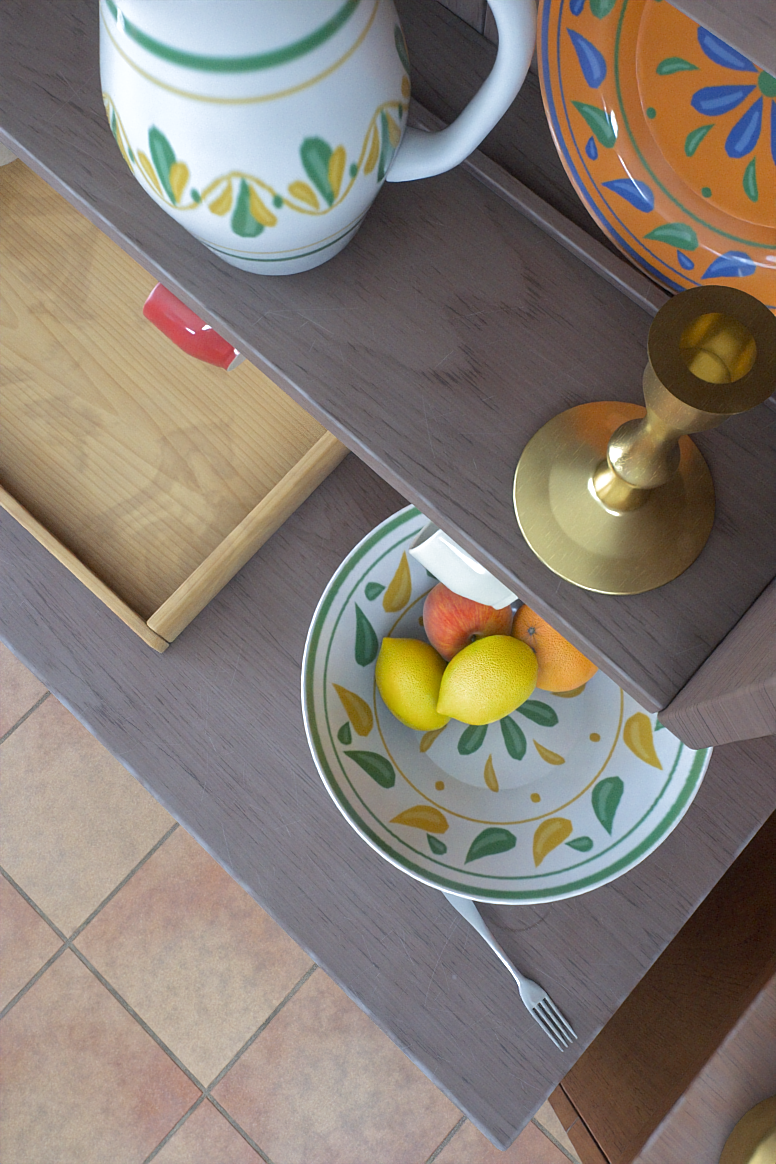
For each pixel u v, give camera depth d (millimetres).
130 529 812
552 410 432
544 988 723
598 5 378
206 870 1590
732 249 413
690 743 390
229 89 324
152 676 787
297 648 791
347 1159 1481
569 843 700
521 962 728
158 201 387
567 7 386
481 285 448
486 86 345
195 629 796
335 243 425
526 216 455
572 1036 715
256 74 320
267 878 746
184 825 758
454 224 456
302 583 804
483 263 451
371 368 438
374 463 435
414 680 715
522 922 735
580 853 685
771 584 407
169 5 299
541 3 391
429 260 452
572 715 768
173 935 1565
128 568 804
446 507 421
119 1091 1509
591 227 455
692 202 418
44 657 792
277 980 1546
